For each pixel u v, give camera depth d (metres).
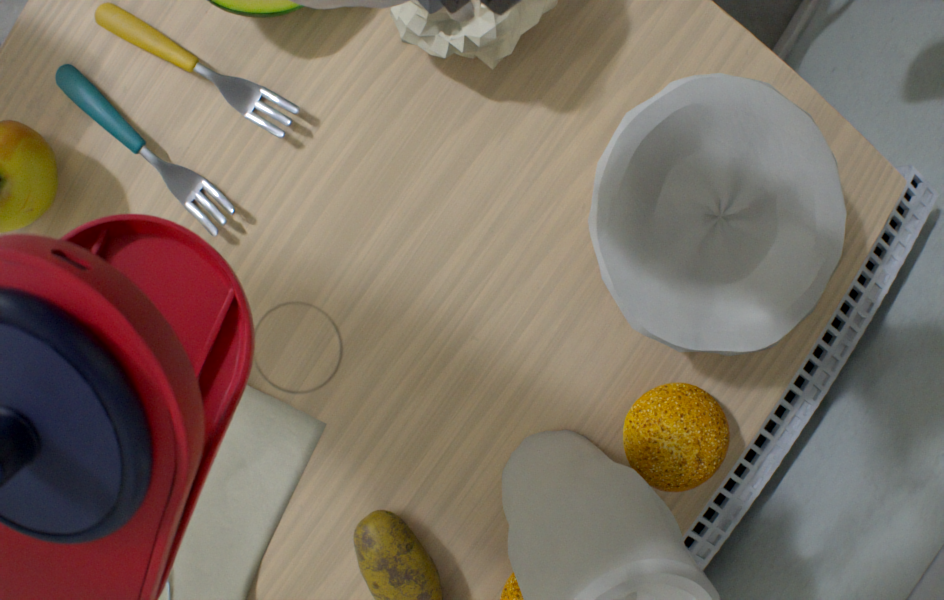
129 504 0.100
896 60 0.694
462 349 0.398
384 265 0.389
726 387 0.417
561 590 0.240
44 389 0.091
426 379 0.398
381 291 0.390
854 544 0.386
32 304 0.087
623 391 0.410
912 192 0.454
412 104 0.380
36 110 0.357
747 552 0.480
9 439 0.088
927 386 0.405
